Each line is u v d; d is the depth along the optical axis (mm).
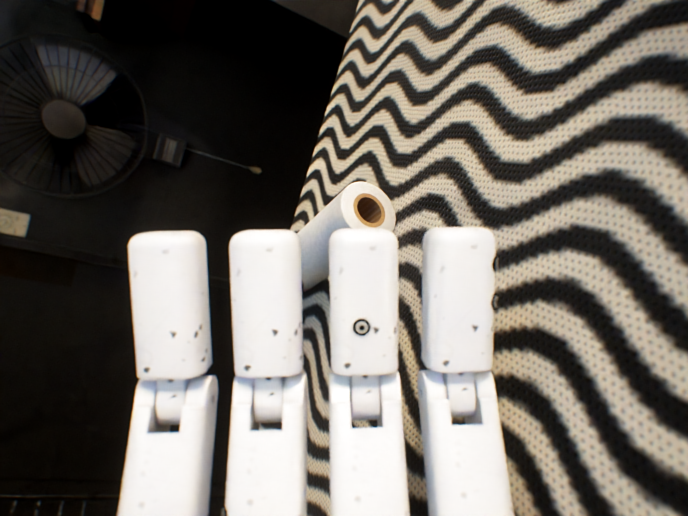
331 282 91
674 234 94
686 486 82
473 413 95
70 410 1580
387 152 215
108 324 1561
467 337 91
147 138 1272
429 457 90
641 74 108
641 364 94
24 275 1425
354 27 293
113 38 1311
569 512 100
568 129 124
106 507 1601
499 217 140
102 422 1633
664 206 97
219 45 1413
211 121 1470
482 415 90
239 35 1233
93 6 1041
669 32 104
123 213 1434
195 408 90
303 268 219
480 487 85
